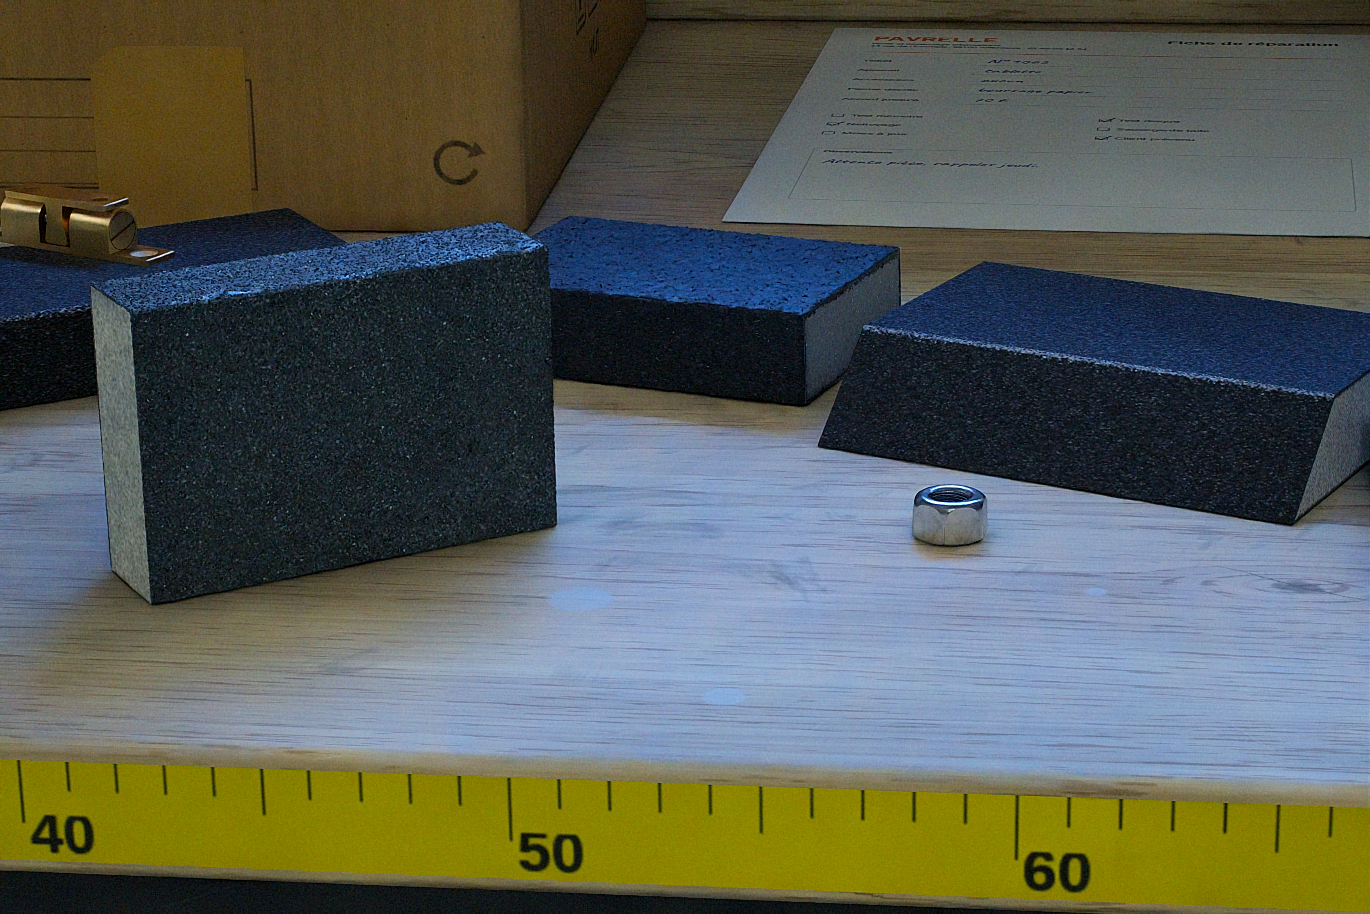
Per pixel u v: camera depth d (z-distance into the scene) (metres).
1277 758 0.676
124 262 0.943
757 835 0.681
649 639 0.741
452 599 0.766
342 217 1.065
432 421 0.785
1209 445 0.819
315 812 0.691
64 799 0.697
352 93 1.052
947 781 0.673
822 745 0.686
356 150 1.058
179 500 0.761
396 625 0.752
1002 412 0.846
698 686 0.716
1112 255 1.027
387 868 0.693
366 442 0.779
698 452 0.860
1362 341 0.853
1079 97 1.225
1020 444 0.839
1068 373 0.844
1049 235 1.050
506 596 0.767
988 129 1.180
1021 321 0.875
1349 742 0.683
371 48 1.047
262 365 0.761
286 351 0.763
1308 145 1.150
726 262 0.931
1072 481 0.829
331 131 1.056
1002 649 0.732
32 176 1.071
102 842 0.699
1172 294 0.896
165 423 0.754
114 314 0.753
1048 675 0.718
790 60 1.294
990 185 1.107
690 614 0.755
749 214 1.077
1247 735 0.687
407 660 0.732
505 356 0.790
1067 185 1.105
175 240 0.966
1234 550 0.787
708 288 0.908
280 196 1.065
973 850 0.676
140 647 0.742
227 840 0.696
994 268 0.923
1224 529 0.800
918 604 0.758
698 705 0.706
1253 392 0.821
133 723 0.702
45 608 0.765
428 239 0.795
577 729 0.695
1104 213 1.072
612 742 0.689
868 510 0.817
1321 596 0.758
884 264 0.934
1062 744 0.684
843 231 1.059
